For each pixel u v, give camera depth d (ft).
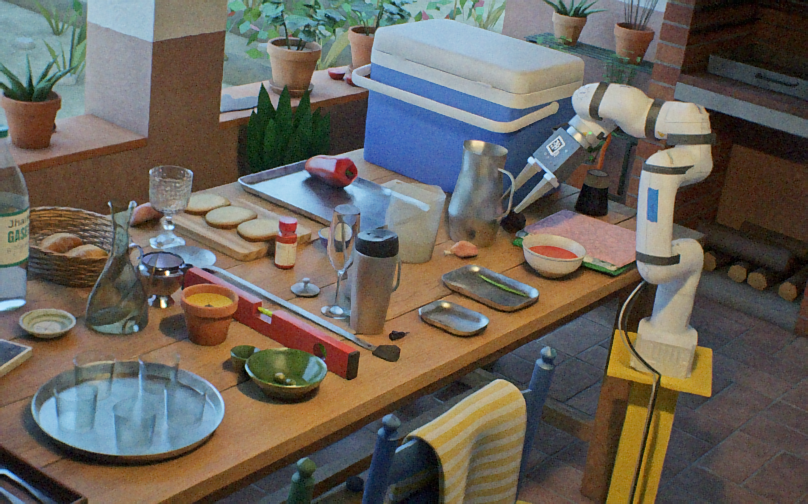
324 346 7.573
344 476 10.100
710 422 12.757
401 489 6.539
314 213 9.672
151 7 12.575
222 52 13.479
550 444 11.987
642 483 9.500
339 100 15.248
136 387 7.112
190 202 9.471
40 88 11.956
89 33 13.248
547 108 10.293
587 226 10.027
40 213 8.643
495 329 8.382
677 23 15.023
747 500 11.506
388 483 6.291
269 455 6.760
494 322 8.478
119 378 7.180
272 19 14.658
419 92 10.587
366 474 11.144
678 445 12.260
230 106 14.239
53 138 12.669
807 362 14.303
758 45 16.166
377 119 10.941
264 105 13.802
